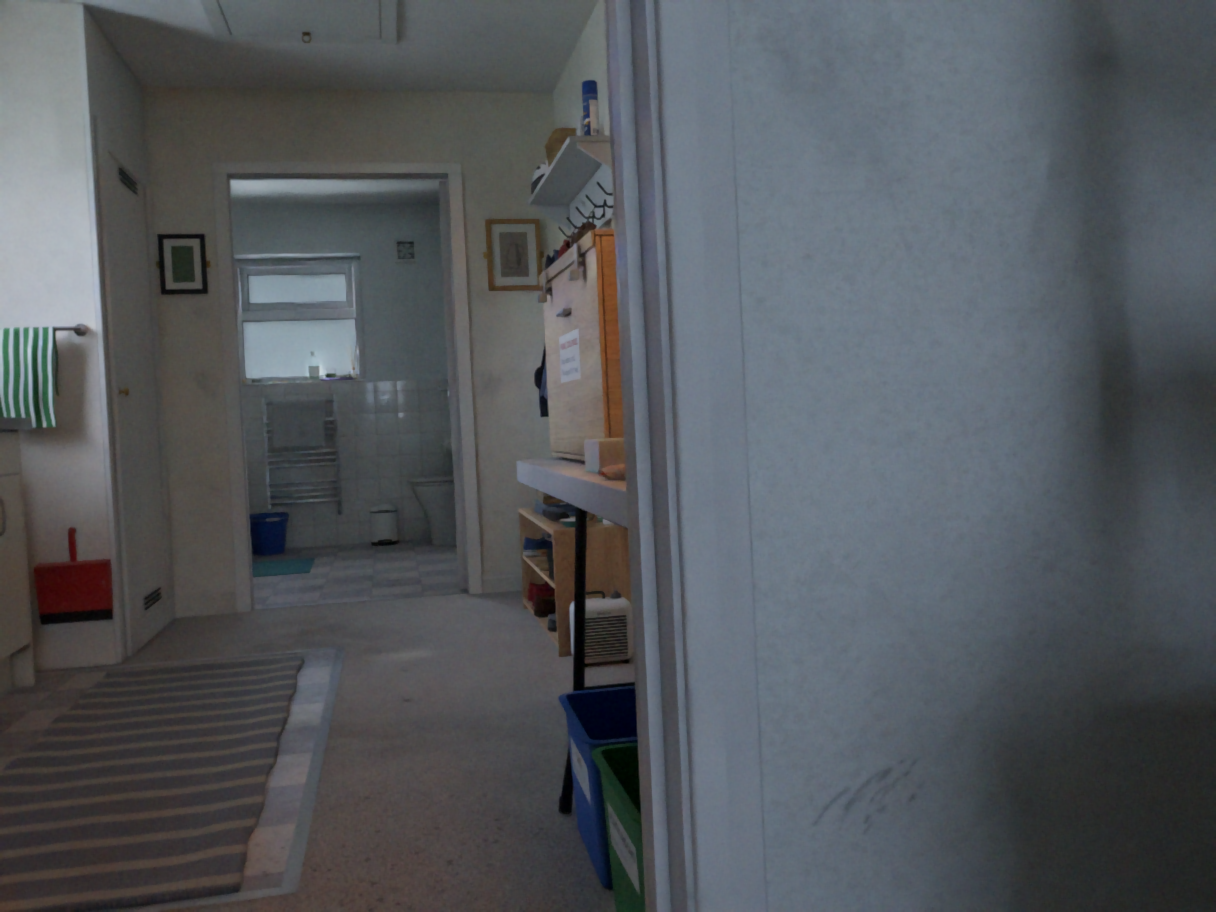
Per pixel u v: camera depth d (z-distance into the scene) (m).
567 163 4.001
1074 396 0.823
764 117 0.768
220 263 4.844
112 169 4.090
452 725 2.907
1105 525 0.831
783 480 0.776
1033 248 0.814
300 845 2.110
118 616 3.895
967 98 0.800
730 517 0.753
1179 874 0.850
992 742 0.814
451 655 3.782
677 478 0.754
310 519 7.464
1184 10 0.837
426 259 7.602
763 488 0.773
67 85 3.827
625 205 0.793
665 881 0.809
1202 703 0.852
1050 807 0.825
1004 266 0.809
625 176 0.793
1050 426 0.819
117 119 4.263
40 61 3.807
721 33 0.746
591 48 4.212
